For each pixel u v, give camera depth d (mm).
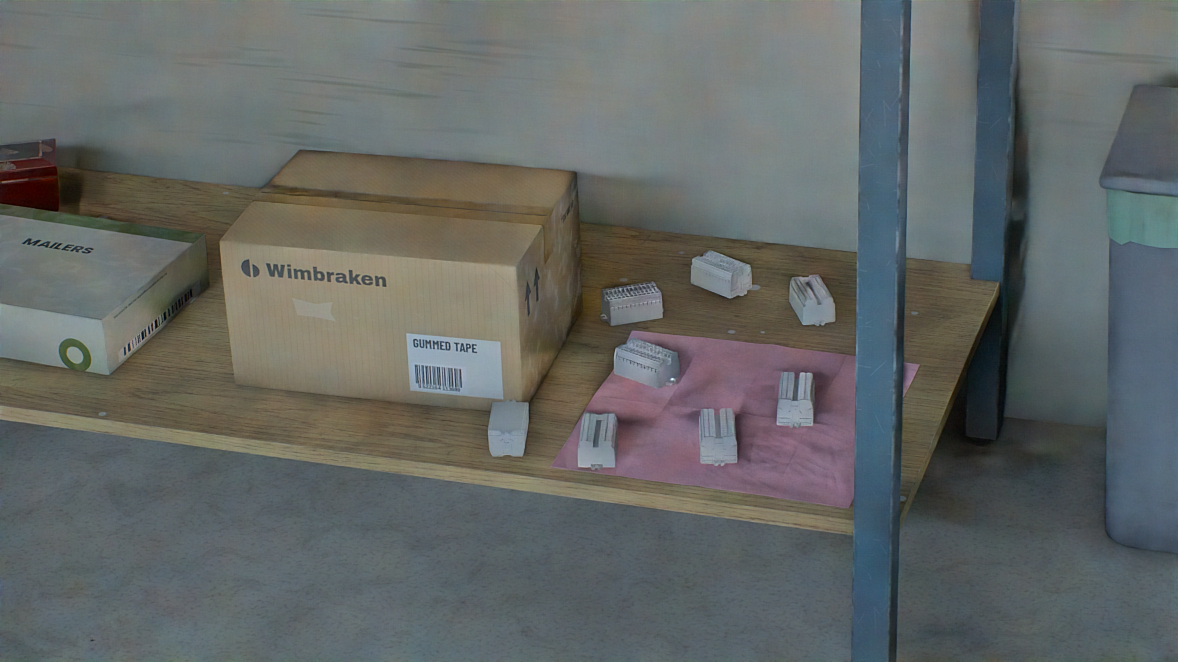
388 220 3126
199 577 3233
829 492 2926
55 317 3197
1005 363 3479
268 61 3607
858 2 3326
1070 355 3447
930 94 3350
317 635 3119
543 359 3156
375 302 3076
